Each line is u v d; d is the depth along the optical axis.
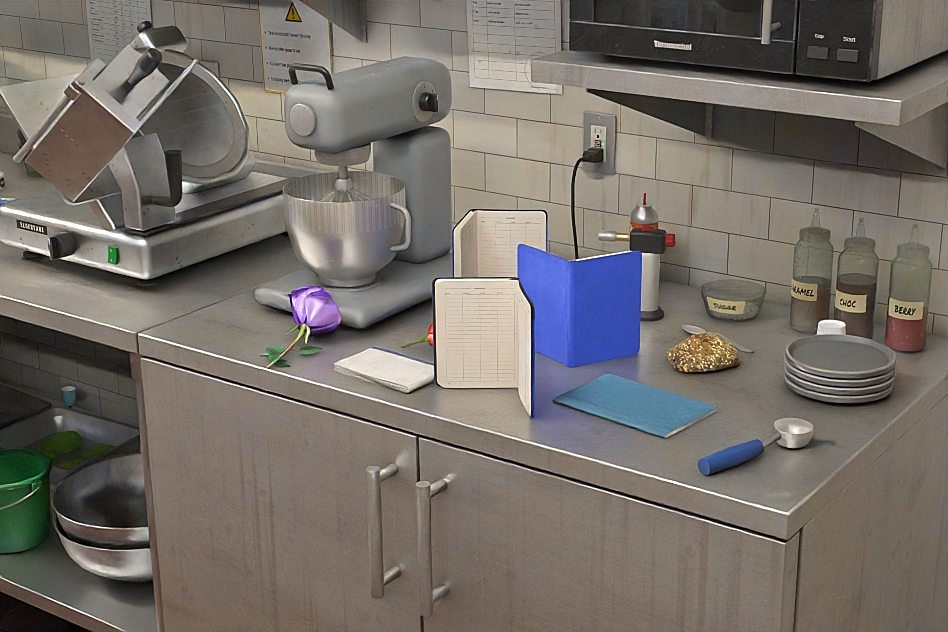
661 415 2.290
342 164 2.662
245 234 3.044
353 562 2.510
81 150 2.739
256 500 2.608
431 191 2.839
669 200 2.857
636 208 2.803
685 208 2.842
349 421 2.424
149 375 2.681
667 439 2.223
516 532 2.284
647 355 2.540
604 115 2.882
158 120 3.064
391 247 2.693
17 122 2.839
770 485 2.078
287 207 2.684
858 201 2.640
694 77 2.254
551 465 2.209
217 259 3.066
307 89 2.602
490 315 2.371
